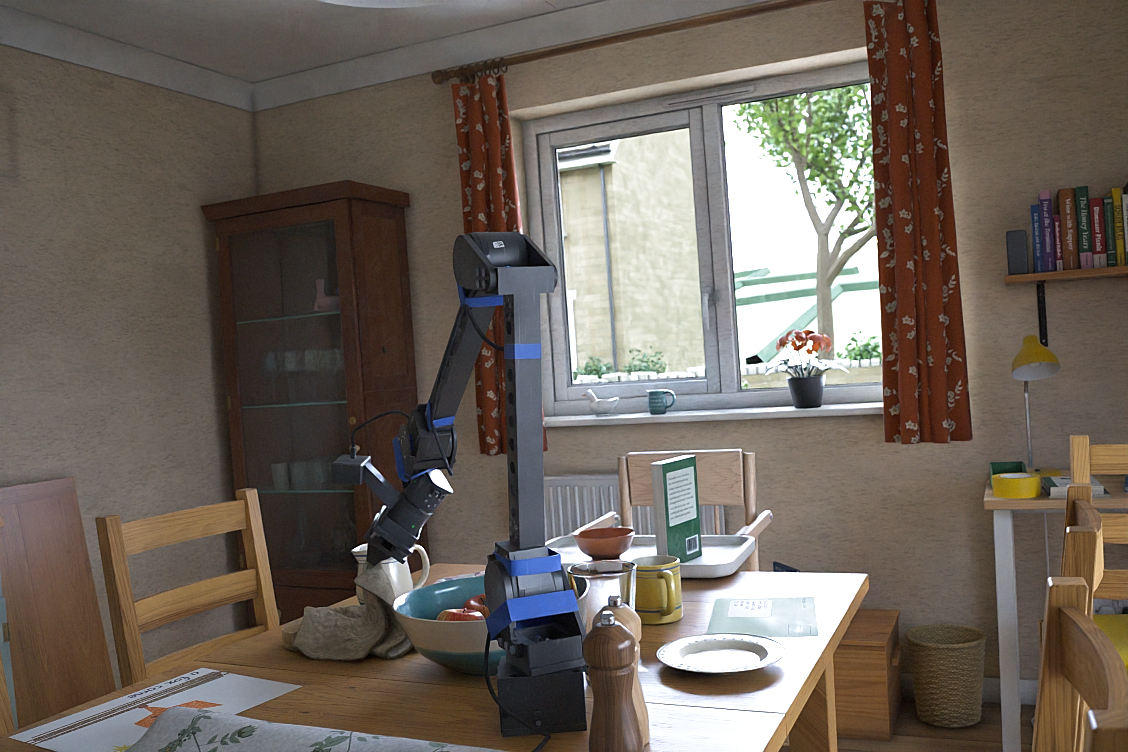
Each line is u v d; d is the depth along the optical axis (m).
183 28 3.355
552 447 3.658
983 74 2.987
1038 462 2.978
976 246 3.022
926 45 2.891
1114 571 1.993
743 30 3.288
